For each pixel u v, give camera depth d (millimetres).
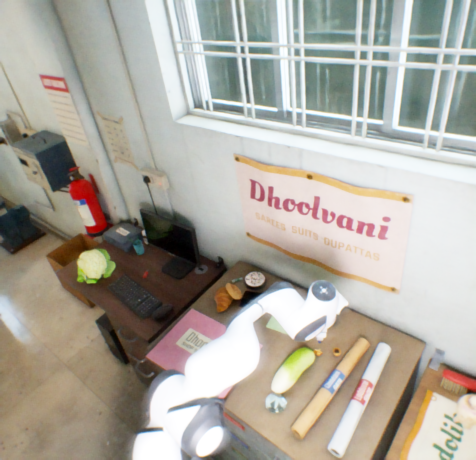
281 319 1082
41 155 2445
